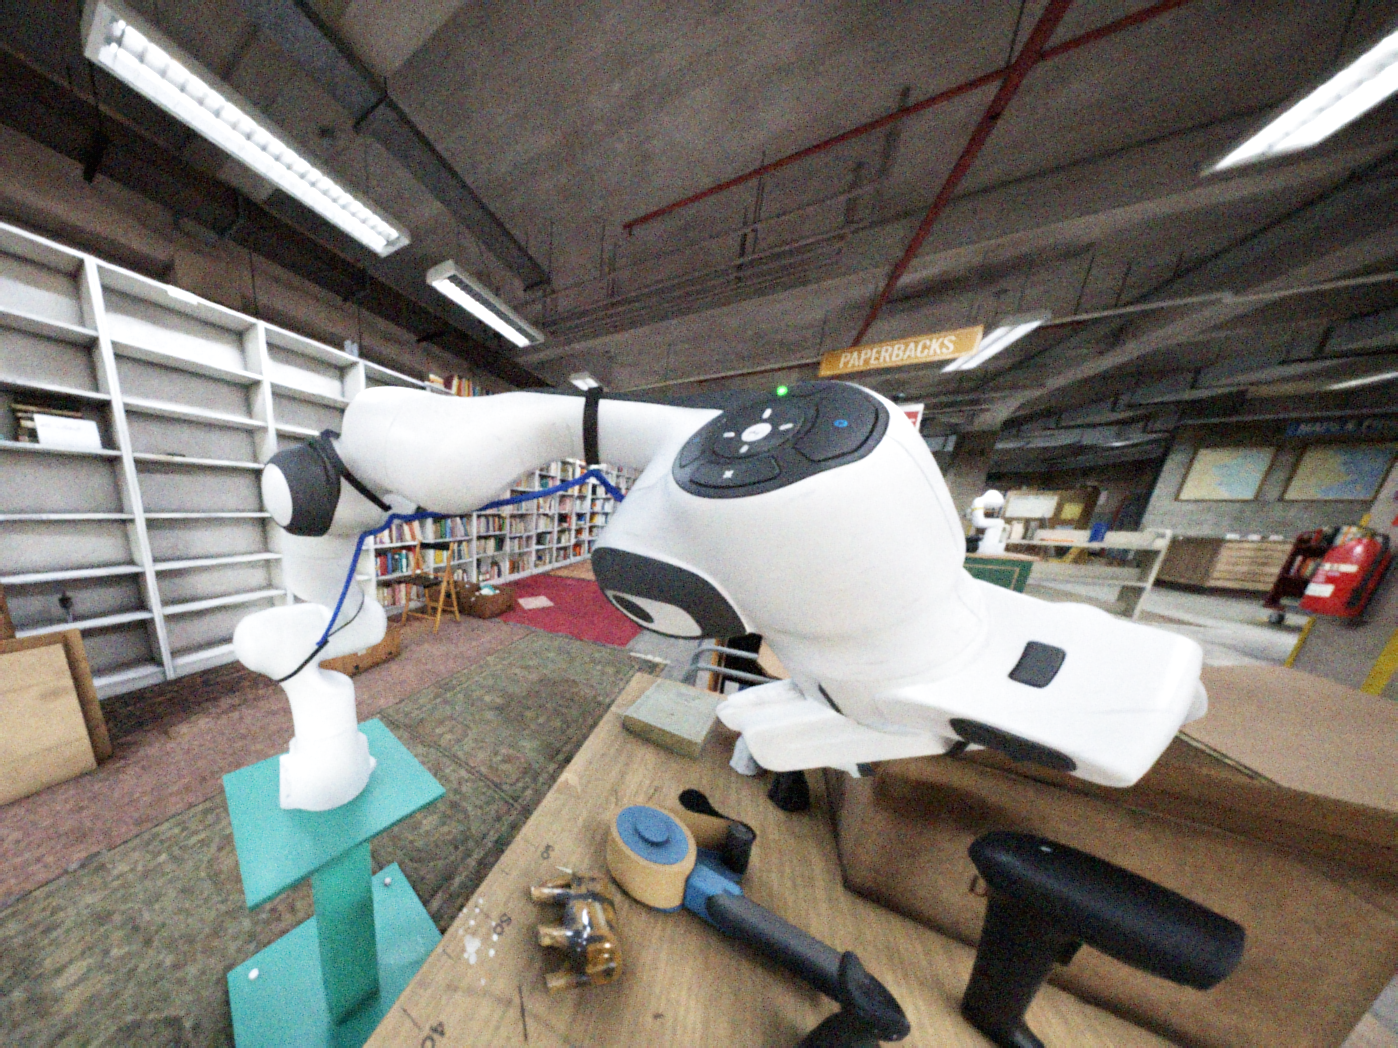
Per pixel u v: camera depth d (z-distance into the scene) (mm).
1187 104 1937
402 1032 296
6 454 1893
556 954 349
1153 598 5290
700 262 3248
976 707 158
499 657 2821
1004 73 1494
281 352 2865
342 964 789
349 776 711
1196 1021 289
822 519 132
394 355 4112
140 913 1036
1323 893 251
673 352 5132
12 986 877
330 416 3254
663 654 2946
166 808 1389
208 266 2682
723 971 338
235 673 2484
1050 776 301
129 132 1830
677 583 199
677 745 643
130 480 2087
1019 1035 285
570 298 3846
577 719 2018
